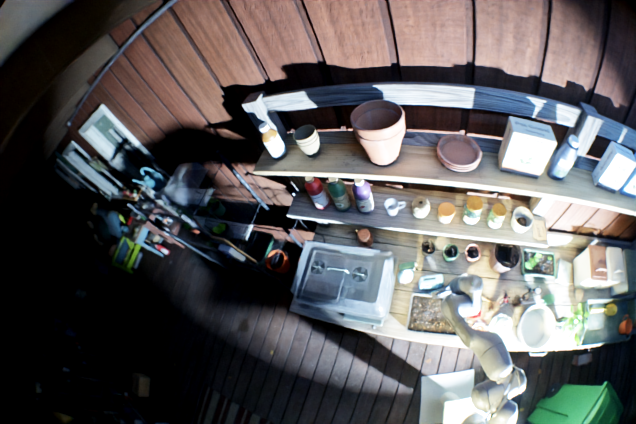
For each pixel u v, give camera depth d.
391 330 1.089
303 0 0.471
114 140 1.775
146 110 1.067
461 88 0.511
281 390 1.792
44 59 0.164
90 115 1.231
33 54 0.132
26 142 0.386
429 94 0.571
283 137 0.938
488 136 0.663
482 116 0.610
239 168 1.376
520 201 0.812
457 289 0.887
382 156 0.663
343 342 1.887
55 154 2.706
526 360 1.217
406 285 1.182
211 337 2.267
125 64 0.758
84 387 3.247
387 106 0.636
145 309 2.764
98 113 1.147
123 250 3.082
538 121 0.508
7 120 0.130
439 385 1.423
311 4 0.478
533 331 0.785
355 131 0.627
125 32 0.585
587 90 0.306
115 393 1.991
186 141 1.263
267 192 1.551
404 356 1.664
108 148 1.821
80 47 0.233
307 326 2.058
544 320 0.775
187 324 2.438
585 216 0.686
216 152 1.188
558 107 0.385
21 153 0.373
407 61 0.559
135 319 2.732
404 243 1.303
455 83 0.558
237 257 1.266
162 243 3.318
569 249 0.875
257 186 1.517
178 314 2.561
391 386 1.562
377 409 1.487
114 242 3.091
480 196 0.897
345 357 1.812
